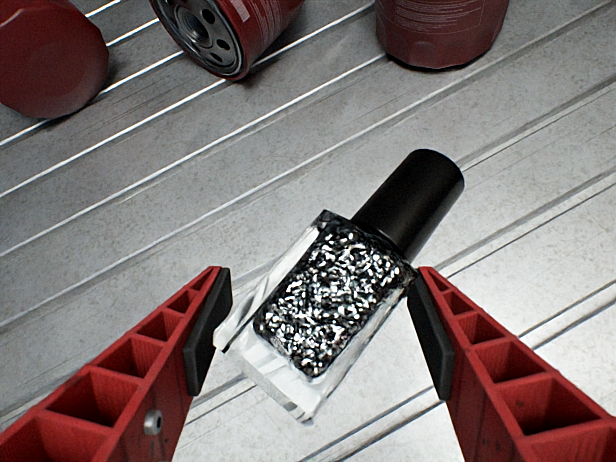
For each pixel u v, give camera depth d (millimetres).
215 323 91
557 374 63
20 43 322
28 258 335
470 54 324
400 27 315
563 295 255
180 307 90
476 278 269
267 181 326
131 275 313
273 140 342
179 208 330
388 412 247
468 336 82
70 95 373
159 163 352
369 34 372
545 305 255
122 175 354
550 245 269
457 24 297
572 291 256
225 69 364
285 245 301
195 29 350
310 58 372
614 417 54
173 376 71
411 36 315
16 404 291
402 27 313
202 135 357
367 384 254
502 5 301
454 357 73
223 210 327
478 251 288
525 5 355
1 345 307
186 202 331
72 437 55
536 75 324
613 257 260
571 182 284
